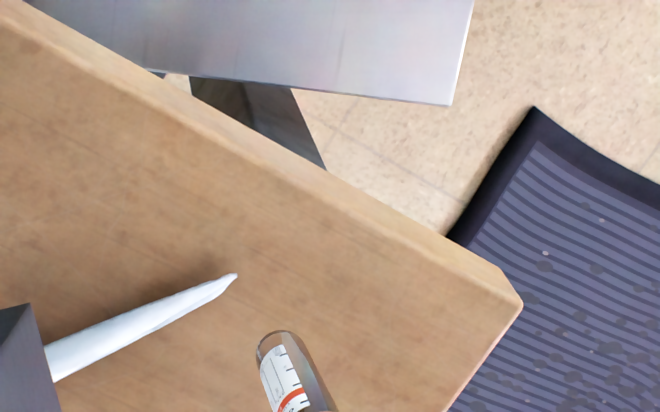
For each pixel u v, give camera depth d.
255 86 0.596
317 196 0.367
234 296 0.375
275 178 0.362
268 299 0.378
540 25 1.166
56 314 0.368
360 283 0.381
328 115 1.167
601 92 1.205
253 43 0.521
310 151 0.543
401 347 0.393
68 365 0.366
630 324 1.316
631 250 1.279
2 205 0.351
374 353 0.392
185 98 0.368
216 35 0.517
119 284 0.367
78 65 0.339
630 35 1.186
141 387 0.383
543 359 1.316
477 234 1.241
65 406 0.381
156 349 0.378
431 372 0.399
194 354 0.381
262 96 0.585
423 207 1.223
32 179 0.350
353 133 1.178
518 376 1.319
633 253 1.281
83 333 0.362
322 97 1.158
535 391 1.331
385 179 1.203
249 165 0.359
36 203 0.353
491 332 0.396
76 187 0.353
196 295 0.364
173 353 0.380
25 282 0.362
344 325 0.386
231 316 0.378
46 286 0.364
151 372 0.381
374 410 0.401
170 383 0.384
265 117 0.550
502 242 1.250
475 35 1.159
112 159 0.351
